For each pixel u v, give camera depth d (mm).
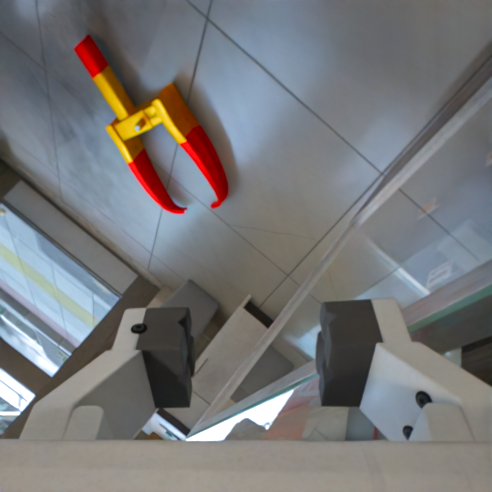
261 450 60
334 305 93
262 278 1884
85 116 1737
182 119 1427
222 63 1206
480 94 548
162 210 1932
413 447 57
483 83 562
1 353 2360
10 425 2328
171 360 92
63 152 2042
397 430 87
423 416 70
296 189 1396
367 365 88
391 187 718
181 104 1392
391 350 81
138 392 95
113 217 2241
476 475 53
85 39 1350
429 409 70
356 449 58
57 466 61
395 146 1102
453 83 925
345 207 1338
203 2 1105
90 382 84
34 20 1498
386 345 83
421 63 931
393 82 991
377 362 85
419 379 76
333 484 54
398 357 80
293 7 993
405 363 78
